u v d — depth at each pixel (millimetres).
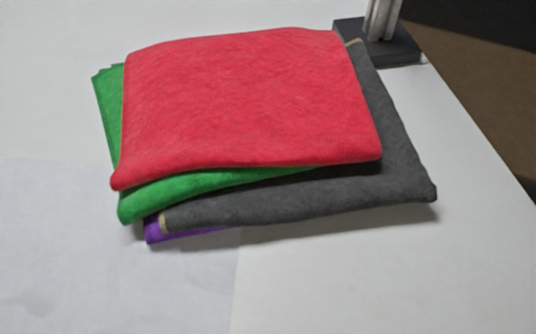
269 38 361
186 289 259
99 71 373
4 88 359
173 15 433
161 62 341
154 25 421
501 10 1977
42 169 309
